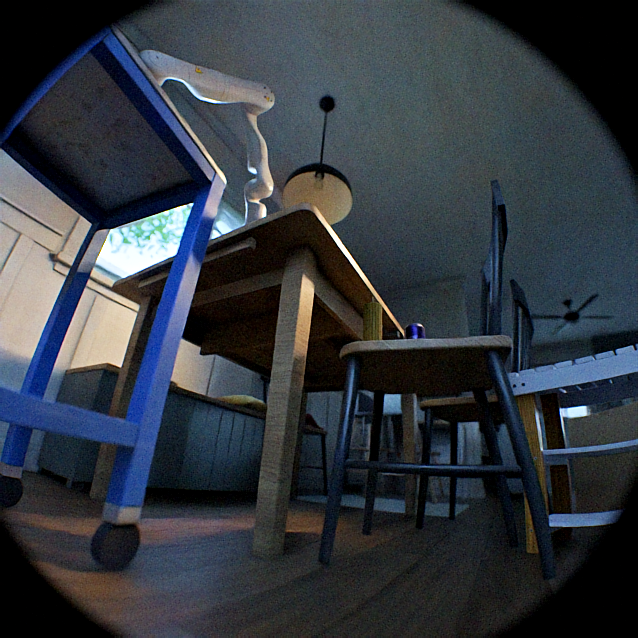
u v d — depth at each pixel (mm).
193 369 2008
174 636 247
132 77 456
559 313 4716
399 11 1655
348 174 2884
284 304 787
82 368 1236
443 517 1397
